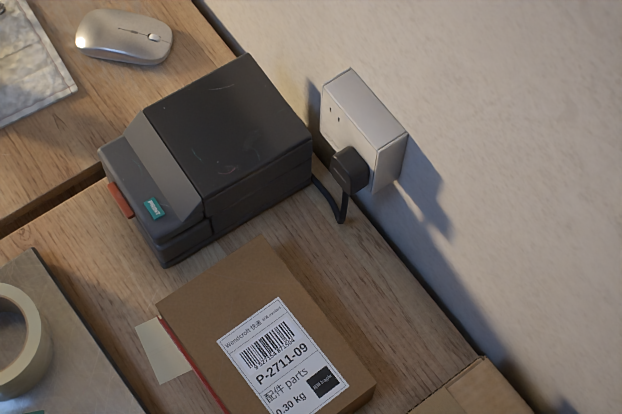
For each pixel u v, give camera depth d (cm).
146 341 92.5
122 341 92.5
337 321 93.5
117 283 95.1
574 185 61.9
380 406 90.0
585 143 58.0
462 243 84.0
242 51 109.0
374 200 98.1
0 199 98.9
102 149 91.9
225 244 97.0
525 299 78.9
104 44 104.8
